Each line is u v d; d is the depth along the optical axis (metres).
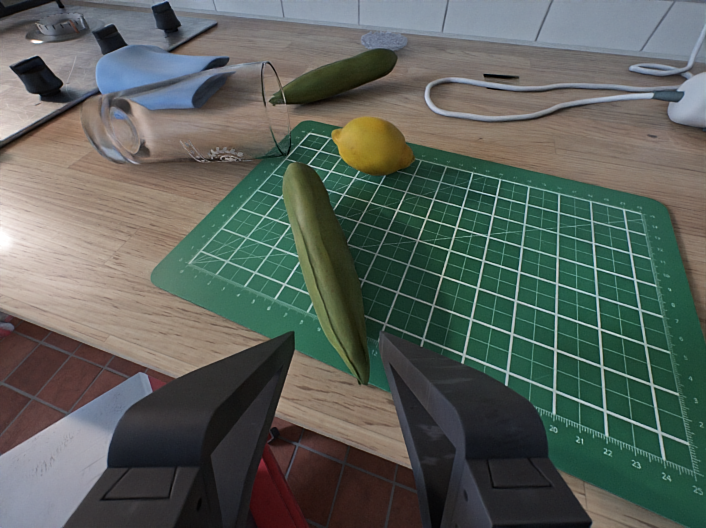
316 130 0.323
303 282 0.207
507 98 0.368
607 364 0.172
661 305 0.194
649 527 0.132
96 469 0.304
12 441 0.929
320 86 0.344
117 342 0.186
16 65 0.339
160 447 0.060
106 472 0.059
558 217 0.242
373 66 0.356
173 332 0.189
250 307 0.196
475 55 0.448
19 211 0.256
